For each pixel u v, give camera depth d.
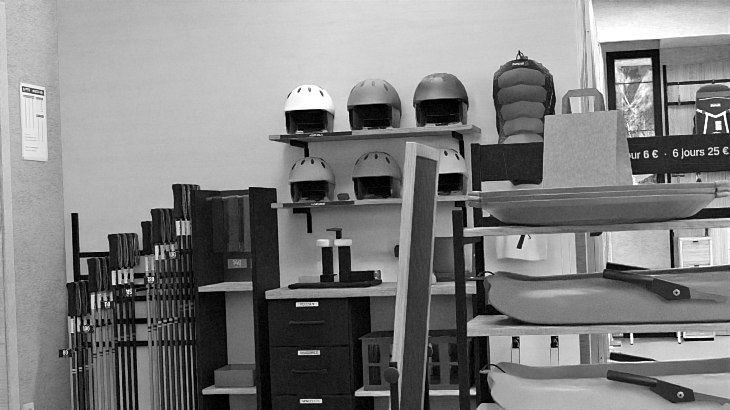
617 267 3.518
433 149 3.596
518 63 5.081
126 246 5.452
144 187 5.619
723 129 10.879
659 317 3.117
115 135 5.648
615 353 3.523
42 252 5.473
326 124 5.242
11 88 5.254
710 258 10.929
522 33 5.274
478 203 3.272
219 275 5.470
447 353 4.986
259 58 5.510
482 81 5.308
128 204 5.634
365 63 5.412
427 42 5.356
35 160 5.438
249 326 5.517
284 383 5.071
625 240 11.520
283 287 5.290
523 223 3.167
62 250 5.667
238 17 5.530
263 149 5.505
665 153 3.512
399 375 3.243
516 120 5.082
